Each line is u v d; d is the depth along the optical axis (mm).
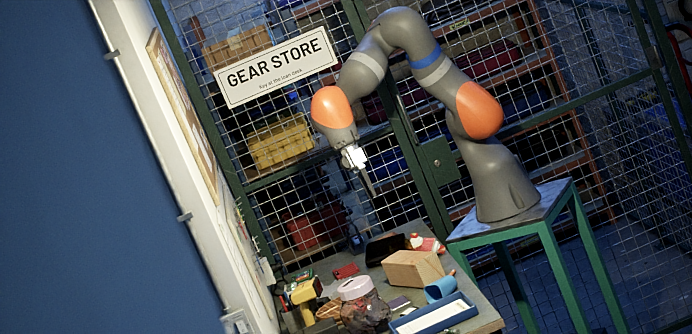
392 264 4330
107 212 461
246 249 4275
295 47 4970
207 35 7030
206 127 4982
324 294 4462
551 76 7219
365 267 4725
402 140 5072
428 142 5090
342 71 4440
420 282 4237
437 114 7237
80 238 388
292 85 6846
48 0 548
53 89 458
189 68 4938
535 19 6743
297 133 5194
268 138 5189
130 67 3448
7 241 296
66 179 407
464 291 4067
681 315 5554
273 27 6609
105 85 623
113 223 464
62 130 440
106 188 483
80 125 486
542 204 4645
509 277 5041
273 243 5193
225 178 5128
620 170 7403
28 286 298
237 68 4959
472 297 3988
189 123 4155
